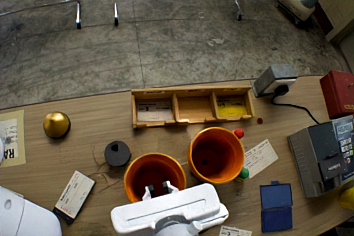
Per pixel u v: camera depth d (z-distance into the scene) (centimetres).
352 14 188.3
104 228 58.2
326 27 229.4
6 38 168.4
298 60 211.5
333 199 71.9
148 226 36.1
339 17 207.4
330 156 61.8
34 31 174.9
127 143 67.0
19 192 56.6
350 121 70.0
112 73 173.8
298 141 70.1
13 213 14.7
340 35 219.6
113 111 69.4
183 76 182.8
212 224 37.8
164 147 68.4
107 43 181.7
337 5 205.2
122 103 70.6
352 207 64.4
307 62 213.2
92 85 168.0
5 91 154.2
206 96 75.4
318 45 226.0
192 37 197.0
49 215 17.9
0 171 57.2
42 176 59.5
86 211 58.8
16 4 181.6
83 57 174.2
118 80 172.7
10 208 14.8
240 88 72.5
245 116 73.0
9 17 175.7
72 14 186.3
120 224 37.3
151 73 179.1
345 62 226.7
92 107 68.6
